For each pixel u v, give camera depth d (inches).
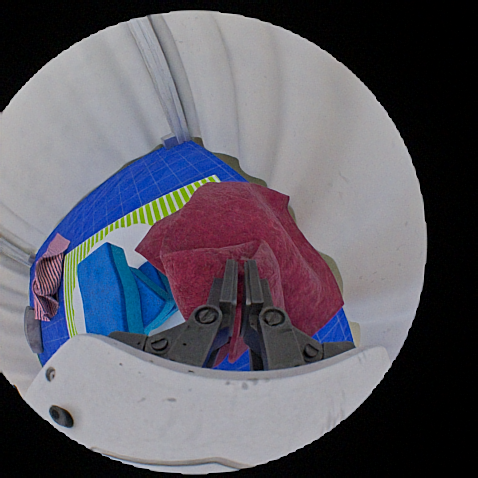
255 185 7.75
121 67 4.32
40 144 5.62
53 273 8.87
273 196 7.57
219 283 3.05
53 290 8.34
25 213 9.15
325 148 3.20
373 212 2.16
